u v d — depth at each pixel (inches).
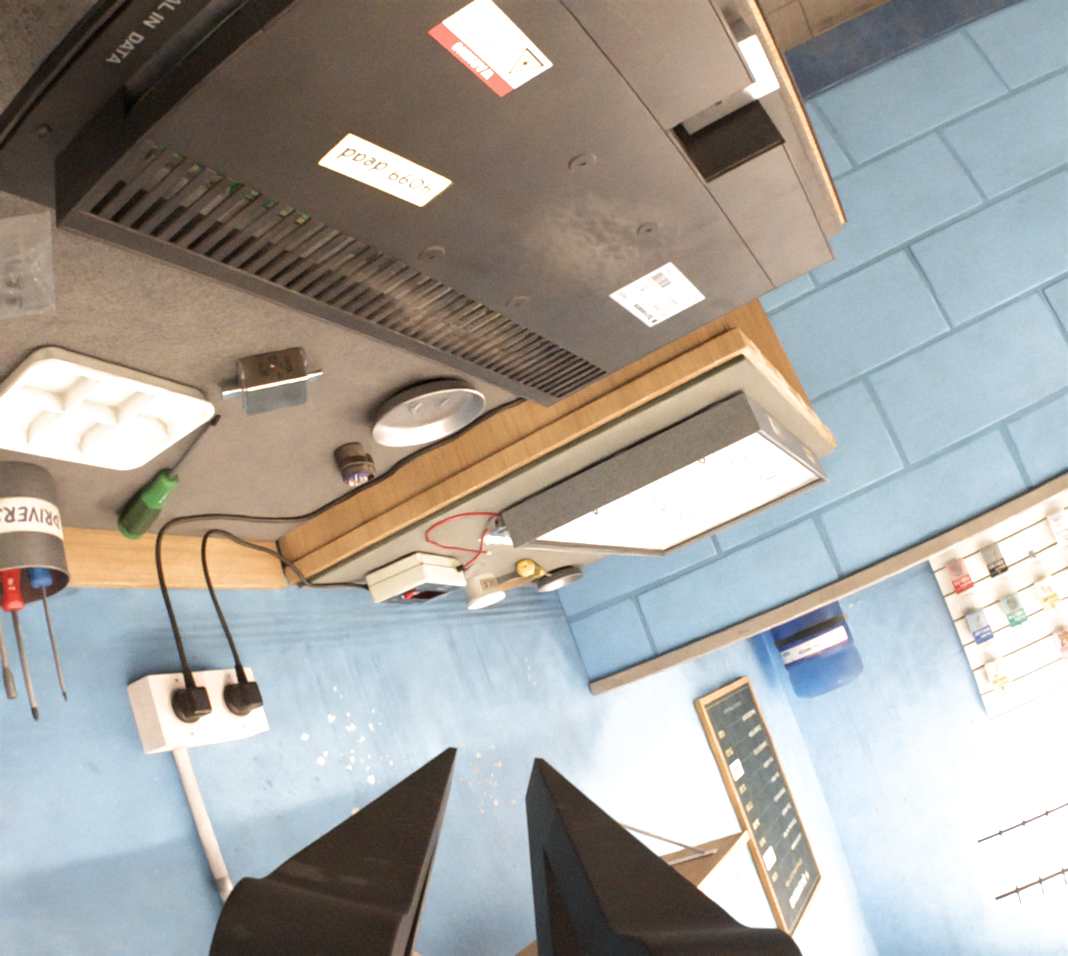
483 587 53.31
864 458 59.32
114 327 20.14
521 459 36.42
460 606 56.20
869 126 60.64
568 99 14.70
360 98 12.90
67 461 25.56
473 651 55.05
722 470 48.31
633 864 4.61
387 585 42.68
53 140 12.68
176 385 23.61
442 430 33.32
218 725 32.40
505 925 44.09
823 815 112.62
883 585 116.65
